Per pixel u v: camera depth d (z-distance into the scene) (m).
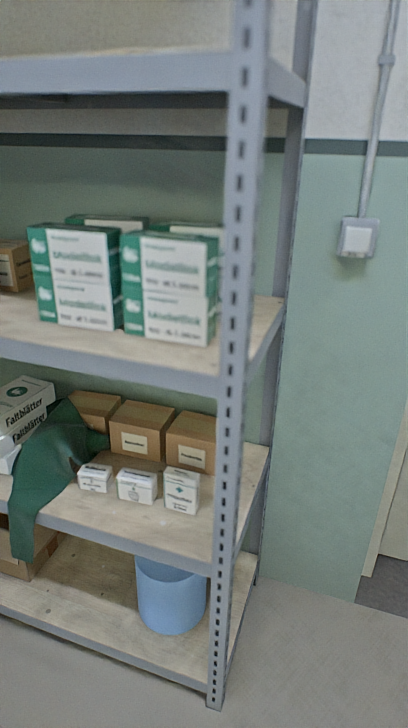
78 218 0.899
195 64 0.530
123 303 0.811
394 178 0.877
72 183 1.104
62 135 1.060
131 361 0.745
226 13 0.852
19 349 0.817
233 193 0.576
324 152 0.898
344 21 0.799
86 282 0.820
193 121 0.953
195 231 0.837
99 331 0.848
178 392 1.266
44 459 1.060
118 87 0.569
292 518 1.325
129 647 1.159
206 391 0.721
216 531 0.845
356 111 0.851
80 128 1.039
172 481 0.983
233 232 0.597
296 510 1.307
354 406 1.109
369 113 0.845
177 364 0.732
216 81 0.530
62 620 1.220
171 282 0.761
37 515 1.015
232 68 0.517
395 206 0.897
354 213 0.927
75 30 0.952
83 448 1.122
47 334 0.832
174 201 1.040
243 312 0.641
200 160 0.982
